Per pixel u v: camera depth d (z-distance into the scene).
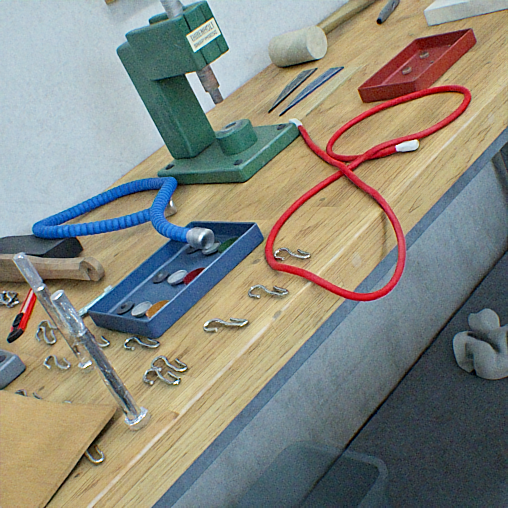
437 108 0.990
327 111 1.162
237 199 1.029
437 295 1.935
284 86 1.369
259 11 1.550
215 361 0.723
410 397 1.737
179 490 0.756
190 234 0.910
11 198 1.249
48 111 1.283
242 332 0.745
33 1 1.260
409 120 0.997
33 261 1.069
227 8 1.501
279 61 1.450
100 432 0.708
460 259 1.988
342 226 0.836
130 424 0.682
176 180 1.172
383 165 0.919
